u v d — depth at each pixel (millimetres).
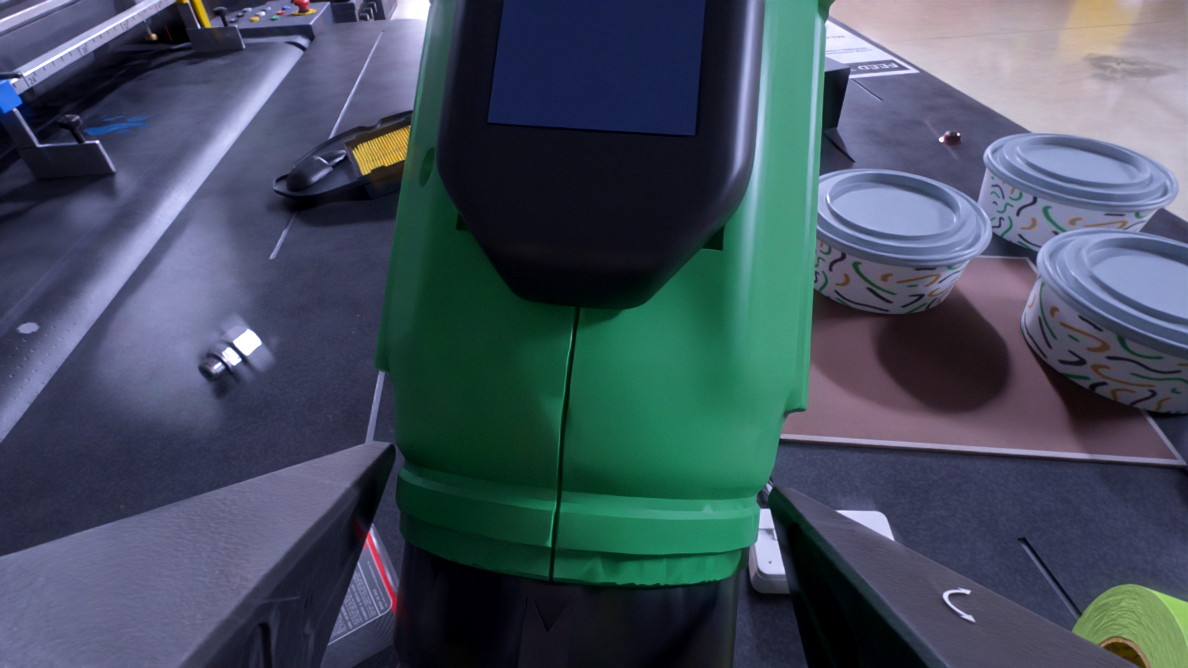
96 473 490
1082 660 62
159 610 51
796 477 470
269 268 710
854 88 1110
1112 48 4146
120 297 674
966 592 74
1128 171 683
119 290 684
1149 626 275
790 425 504
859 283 596
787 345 90
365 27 1530
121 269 754
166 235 774
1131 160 694
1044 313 543
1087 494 451
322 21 1603
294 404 543
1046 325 542
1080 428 494
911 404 519
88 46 1016
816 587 86
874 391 531
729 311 80
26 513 463
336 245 745
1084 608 388
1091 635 319
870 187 660
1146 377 487
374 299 659
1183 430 494
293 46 1461
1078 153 721
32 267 725
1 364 602
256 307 653
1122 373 497
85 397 556
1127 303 489
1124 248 562
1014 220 696
